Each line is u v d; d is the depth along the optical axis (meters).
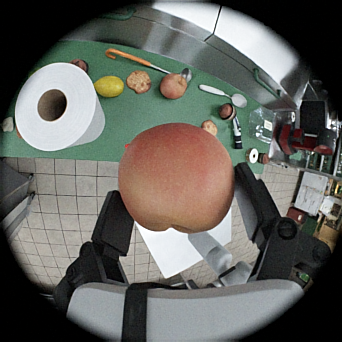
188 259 0.653
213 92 0.450
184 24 0.222
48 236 1.113
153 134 0.076
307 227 4.331
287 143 0.659
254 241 0.067
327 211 2.650
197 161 0.064
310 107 0.626
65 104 0.202
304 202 2.931
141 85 0.360
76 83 0.138
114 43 0.304
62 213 1.141
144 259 1.692
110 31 0.245
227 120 0.526
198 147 0.067
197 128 0.079
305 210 2.875
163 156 0.065
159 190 0.064
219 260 0.422
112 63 0.315
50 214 1.087
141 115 0.396
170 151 0.065
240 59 0.317
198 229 0.072
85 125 0.159
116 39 0.285
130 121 0.388
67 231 1.198
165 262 0.594
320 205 2.551
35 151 0.293
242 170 0.072
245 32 0.248
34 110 0.123
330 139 0.429
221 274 0.380
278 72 0.347
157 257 0.565
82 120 0.156
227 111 0.450
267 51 0.295
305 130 0.706
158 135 0.073
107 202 0.087
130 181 0.070
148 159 0.067
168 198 0.063
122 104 0.365
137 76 0.348
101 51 0.289
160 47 0.330
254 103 0.566
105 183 1.259
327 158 0.937
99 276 0.053
